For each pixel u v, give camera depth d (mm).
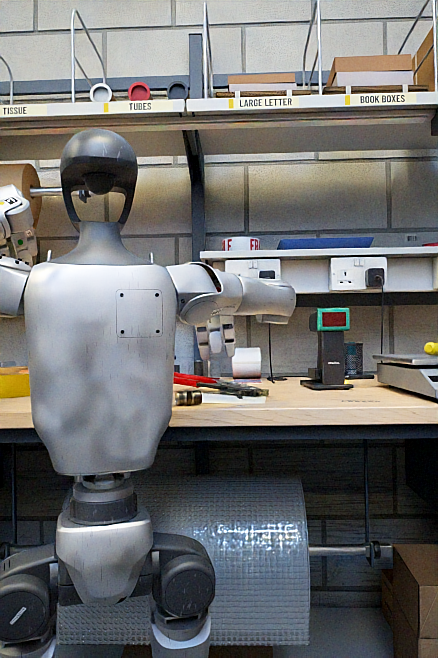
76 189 843
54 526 1781
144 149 1648
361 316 1757
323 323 1216
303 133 1539
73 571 742
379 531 1744
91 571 744
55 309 729
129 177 814
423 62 1532
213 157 1782
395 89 1376
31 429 995
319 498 1753
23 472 1787
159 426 771
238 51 1783
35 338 730
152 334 763
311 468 1755
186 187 1784
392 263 1511
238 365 1573
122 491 780
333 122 1403
